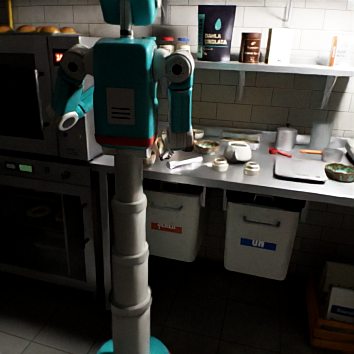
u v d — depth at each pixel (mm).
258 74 1835
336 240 2053
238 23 1773
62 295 1973
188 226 1525
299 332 1777
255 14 1737
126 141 973
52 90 1464
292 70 1537
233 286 2099
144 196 1127
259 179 1374
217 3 1765
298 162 1528
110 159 1542
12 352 1583
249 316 1874
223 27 1636
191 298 1986
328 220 2022
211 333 1754
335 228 2028
